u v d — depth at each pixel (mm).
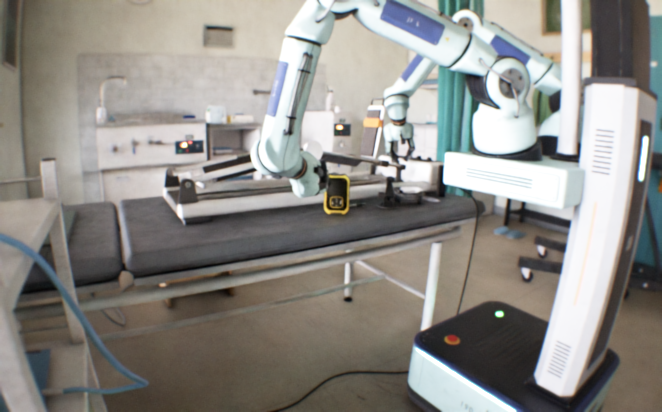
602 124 644
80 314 345
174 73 3197
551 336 783
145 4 2921
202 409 1089
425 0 4148
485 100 765
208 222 1019
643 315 1541
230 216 1085
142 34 2975
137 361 1300
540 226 3255
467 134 2626
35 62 2550
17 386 229
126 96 3021
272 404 1138
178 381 1215
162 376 1232
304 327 1629
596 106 649
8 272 263
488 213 3692
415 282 2105
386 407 1127
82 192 2988
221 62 3398
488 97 738
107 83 2910
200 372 1278
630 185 638
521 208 3377
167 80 3178
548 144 960
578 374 731
